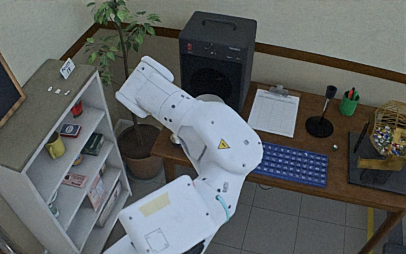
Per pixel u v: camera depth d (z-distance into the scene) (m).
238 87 1.509
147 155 2.104
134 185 2.234
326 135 1.548
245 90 1.600
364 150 1.486
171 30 1.780
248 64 1.498
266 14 1.575
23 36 1.305
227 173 0.662
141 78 0.771
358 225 2.041
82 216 1.734
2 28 1.175
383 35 1.467
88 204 1.786
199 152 0.741
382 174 1.394
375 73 1.616
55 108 1.257
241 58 1.405
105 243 1.893
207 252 1.930
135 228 0.469
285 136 1.551
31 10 1.311
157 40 1.859
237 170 0.658
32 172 1.355
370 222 2.051
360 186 1.368
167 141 1.523
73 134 1.480
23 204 1.299
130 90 0.770
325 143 1.528
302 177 1.391
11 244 1.505
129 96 0.768
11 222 1.443
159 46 1.885
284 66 1.758
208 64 1.463
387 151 1.344
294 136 1.554
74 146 1.458
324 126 1.570
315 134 1.551
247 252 1.932
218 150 0.660
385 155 1.342
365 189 1.357
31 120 1.212
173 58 1.921
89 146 1.699
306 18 1.530
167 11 1.708
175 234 0.483
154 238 0.471
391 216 1.438
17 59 1.304
